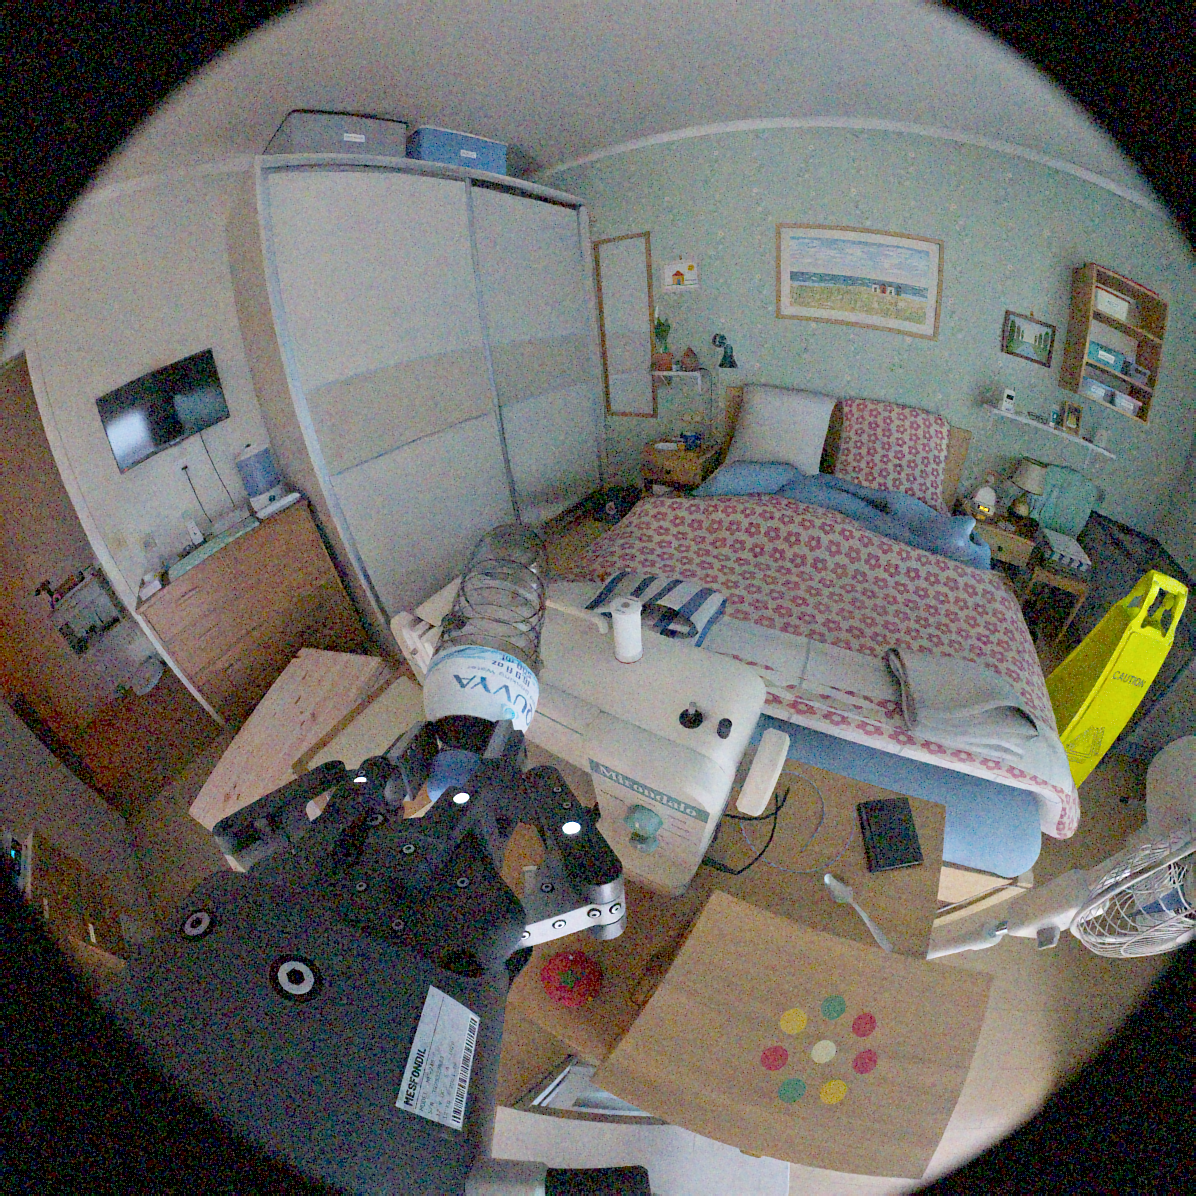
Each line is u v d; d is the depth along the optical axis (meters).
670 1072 0.151
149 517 0.911
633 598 0.312
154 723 1.308
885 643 0.892
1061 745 0.500
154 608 0.781
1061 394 1.085
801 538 1.234
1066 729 0.693
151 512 0.915
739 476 1.656
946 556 1.173
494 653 0.186
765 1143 0.087
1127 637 0.521
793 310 1.701
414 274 1.205
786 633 0.957
